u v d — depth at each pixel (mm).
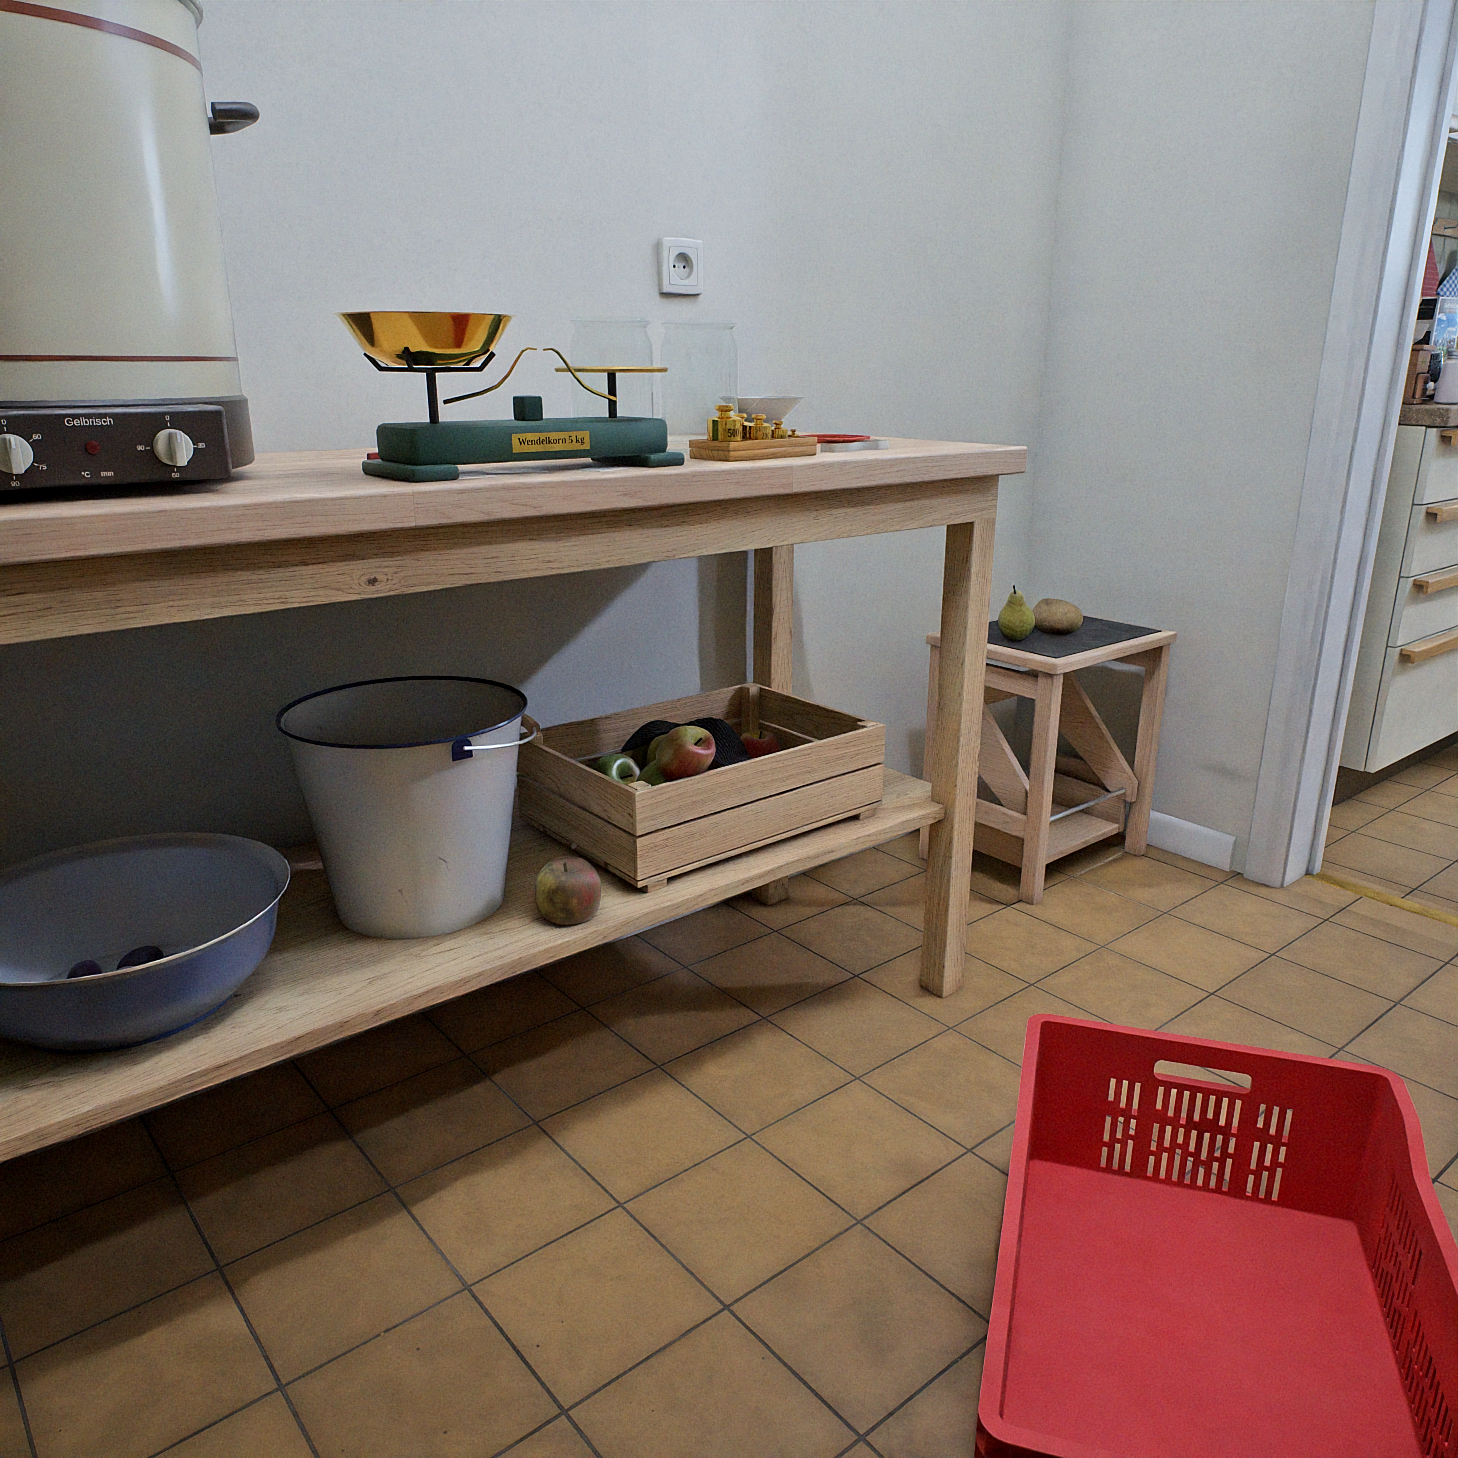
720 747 1626
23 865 1241
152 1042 1114
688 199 1736
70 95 866
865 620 2210
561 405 1682
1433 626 2527
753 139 1785
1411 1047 1674
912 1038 1694
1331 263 1910
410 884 1285
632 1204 1358
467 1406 1094
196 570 946
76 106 870
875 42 1893
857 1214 1342
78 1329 1181
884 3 1886
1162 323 2158
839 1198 1368
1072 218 2259
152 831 1454
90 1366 1137
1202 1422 1062
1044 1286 1219
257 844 1293
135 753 1419
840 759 1601
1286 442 2023
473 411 1596
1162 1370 1117
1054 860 2304
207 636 1441
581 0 1555
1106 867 2273
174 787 1459
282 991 1205
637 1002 1788
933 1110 1530
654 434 1233
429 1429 1070
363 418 1501
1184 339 2131
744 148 1779
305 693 1539
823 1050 1664
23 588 870
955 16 1991
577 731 1658
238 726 1492
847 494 1404
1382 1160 1236
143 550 890
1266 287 1999
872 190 1964
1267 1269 1242
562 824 1539
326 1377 1125
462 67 1475
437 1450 1050
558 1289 1233
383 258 1469
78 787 1387
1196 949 1954
